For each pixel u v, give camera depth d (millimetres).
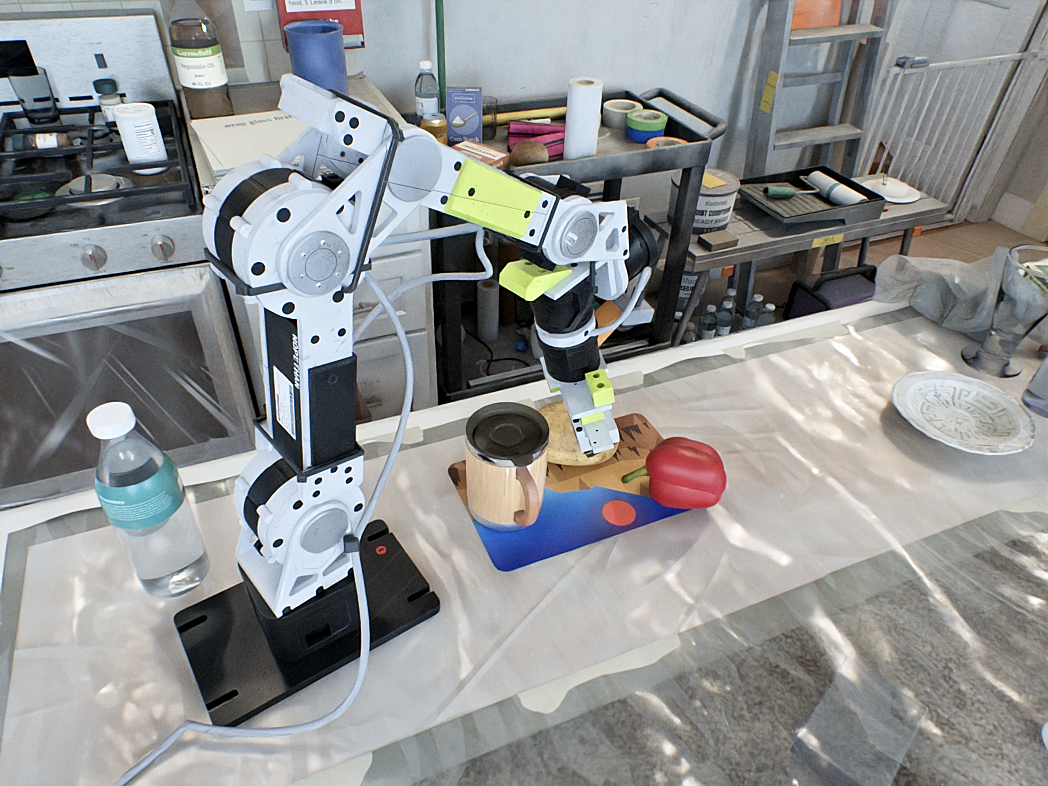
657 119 1983
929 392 945
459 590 702
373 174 437
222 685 611
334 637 643
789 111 2664
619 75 2308
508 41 2105
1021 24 3084
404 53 2012
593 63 2249
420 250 1691
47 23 1607
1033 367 1020
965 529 783
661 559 739
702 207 2149
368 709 609
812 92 2654
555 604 693
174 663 636
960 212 3476
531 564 729
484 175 499
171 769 568
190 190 1421
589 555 740
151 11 1687
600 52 2237
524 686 628
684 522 778
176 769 568
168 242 1406
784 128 2702
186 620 657
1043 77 3092
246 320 1628
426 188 465
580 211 584
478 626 672
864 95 2491
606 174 1817
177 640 653
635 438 878
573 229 585
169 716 600
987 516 799
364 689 622
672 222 2240
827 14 2423
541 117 2080
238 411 1688
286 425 540
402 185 451
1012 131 3248
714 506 797
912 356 1032
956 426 901
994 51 3205
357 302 1690
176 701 610
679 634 672
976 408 929
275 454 573
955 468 857
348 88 1895
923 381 948
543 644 660
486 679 632
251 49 1854
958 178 3311
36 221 1361
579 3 2122
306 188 427
